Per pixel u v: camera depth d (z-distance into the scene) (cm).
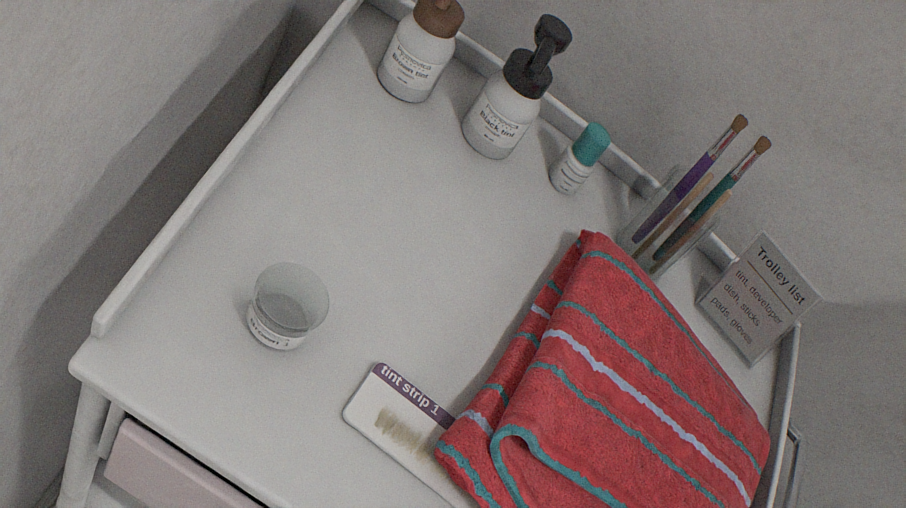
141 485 55.4
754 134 53.2
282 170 55.8
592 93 63.3
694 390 49.8
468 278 54.3
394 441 49.4
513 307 53.9
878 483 66.9
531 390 46.9
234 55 69.0
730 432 49.0
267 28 73.3
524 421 45.7
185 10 51.3
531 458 47.7
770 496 48.7
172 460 50.0
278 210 54.6
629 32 55.8
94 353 49.9
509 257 55.4
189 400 49.4
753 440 49.0
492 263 55.0
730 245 63.3
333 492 48.3
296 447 49.0
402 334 52.3
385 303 52.9
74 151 49.9
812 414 67.8
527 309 54.0
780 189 54.8
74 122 47.0
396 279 53.7
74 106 45.5
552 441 47.1
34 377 74.6
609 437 47.7
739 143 55.1
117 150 57.1
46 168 47.6
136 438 50.3
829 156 49.3
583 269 51.4
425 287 53.7
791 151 51.5
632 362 49.9
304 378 50.6
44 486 116.1
